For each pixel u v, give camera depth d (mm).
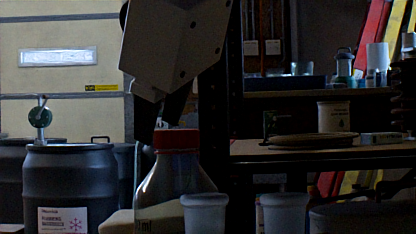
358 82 4711
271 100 3715
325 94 3766
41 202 5487
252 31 7329
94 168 5489
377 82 3988
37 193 5510
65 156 5488
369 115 3727
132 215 2748
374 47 4544
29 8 7626
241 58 3732
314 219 3120
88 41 7510
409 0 5973
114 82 7442
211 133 2426
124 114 7399
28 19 7615
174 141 991
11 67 7611
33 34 7600
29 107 7554
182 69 788
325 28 7354
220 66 2437
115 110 7421
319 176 6004
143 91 807
